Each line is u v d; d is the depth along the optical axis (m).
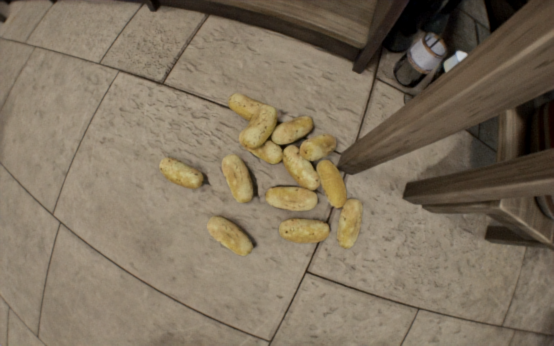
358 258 0.428
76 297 0.413
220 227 0.398
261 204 0.449
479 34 0.534
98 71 0.510
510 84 0.091
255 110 0.437
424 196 0.367
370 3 0.432
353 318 0.407
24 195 0.455
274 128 0.413
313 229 0.399
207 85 0.493
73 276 0.422
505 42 0.083
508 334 0.367
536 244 0.266
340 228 0.411
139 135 0.476
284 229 0.406
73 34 0.542
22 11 0.601
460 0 0.488
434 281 0.413
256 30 0.518
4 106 0.508
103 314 0.408
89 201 0.452
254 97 0.486
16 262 0.422
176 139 0.473
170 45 0.515
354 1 0.432
